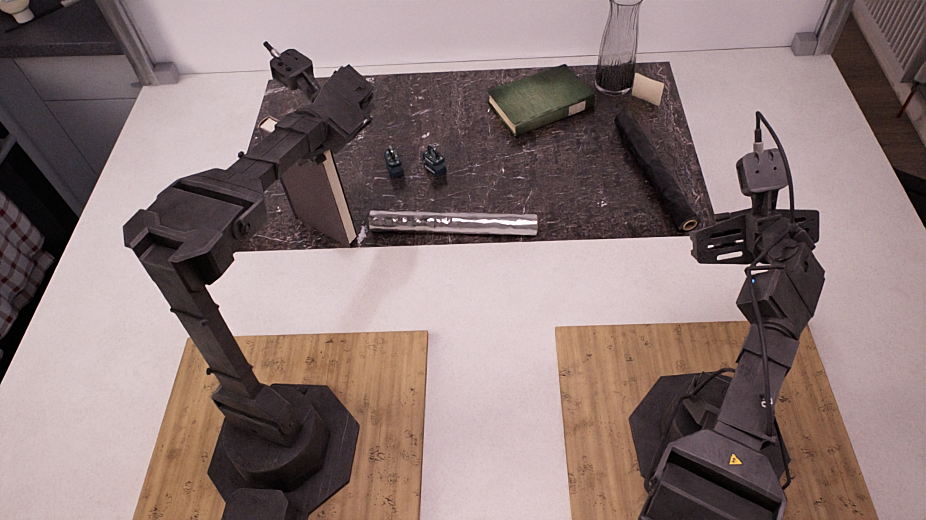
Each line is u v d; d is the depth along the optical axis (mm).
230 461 927
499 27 1425
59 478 947
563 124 1346
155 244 618
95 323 1108
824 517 850
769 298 626
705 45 1463
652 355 1004
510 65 1476
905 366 985
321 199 1102
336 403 973
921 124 2525
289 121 758
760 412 584
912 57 2451
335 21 1412
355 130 797
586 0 1375
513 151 1305
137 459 959
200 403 995
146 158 1351
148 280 1158
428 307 1093
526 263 1138
